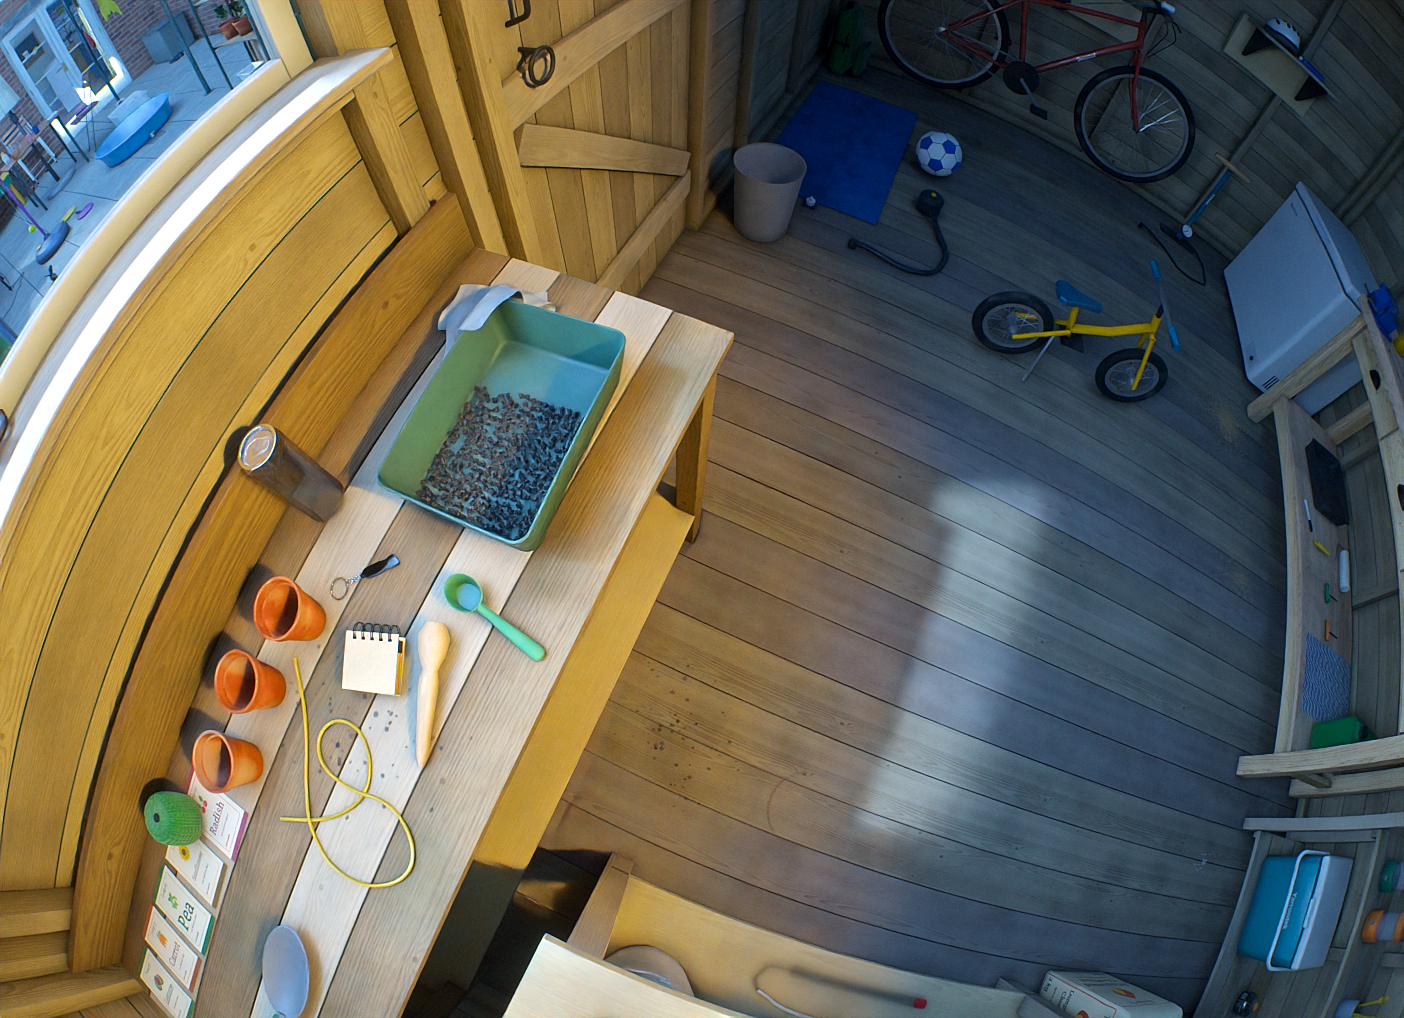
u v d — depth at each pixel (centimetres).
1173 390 185.8
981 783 134.3
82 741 42.7
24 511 29.5
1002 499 164.5
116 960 38.9
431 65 58.1
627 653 124.6
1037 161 237.1
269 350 62.1
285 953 46.7
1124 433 176.1
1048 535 160.6
